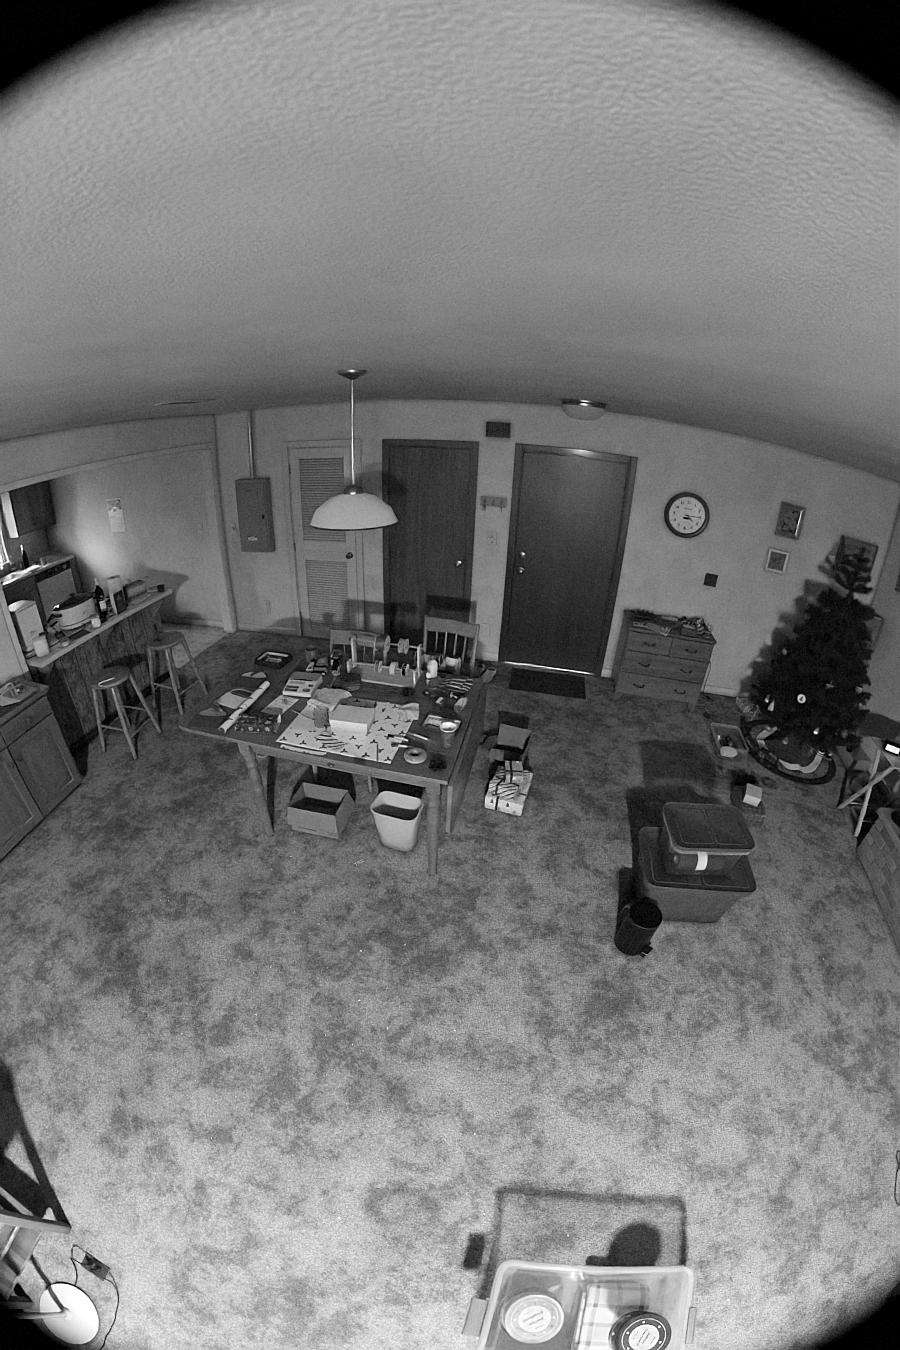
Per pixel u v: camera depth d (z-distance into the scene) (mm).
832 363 619
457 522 4207
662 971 2030
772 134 134
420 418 3792
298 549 4684
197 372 1372
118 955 1933
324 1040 1738
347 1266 929
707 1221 988
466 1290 867
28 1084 1241
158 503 4743
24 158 123
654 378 1371
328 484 4275
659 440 3432
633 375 1389
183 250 381
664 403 2108
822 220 211
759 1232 887
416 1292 858
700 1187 1119
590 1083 1582
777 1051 1569
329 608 4969
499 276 565
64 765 2725
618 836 2840
